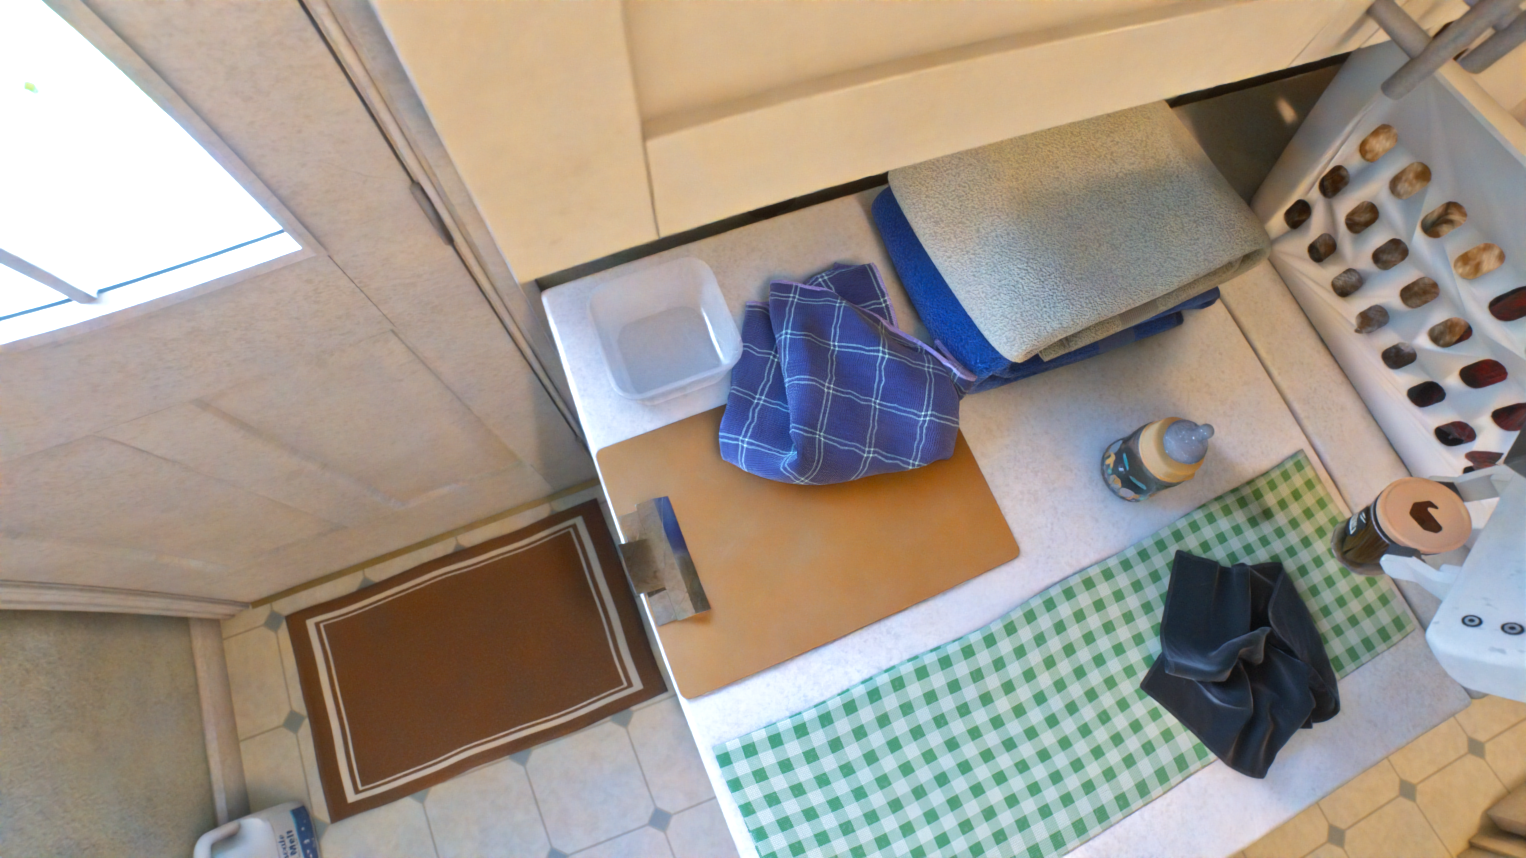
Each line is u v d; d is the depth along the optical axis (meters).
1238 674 0.570
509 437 1.198
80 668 1.076
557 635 1.472
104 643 1.133
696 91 0.211
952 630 0.588
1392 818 1.427
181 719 1.234
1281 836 1.401
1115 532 0.627
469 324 0.842
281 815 1.225
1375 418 0.684
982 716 0.561
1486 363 0.585
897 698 0.562
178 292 0.586
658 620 0.572
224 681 1.368
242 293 0.627
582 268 0.834
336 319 0.724
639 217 0.246
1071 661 0.581
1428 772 1.467
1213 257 0.584
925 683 0.567
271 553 1.246
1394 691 0.586
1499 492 0.391
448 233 0.668
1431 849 1.410
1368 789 1.446
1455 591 0.349
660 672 1.460
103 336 0.597
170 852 1.112
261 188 0.526
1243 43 0.288
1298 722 0.543
